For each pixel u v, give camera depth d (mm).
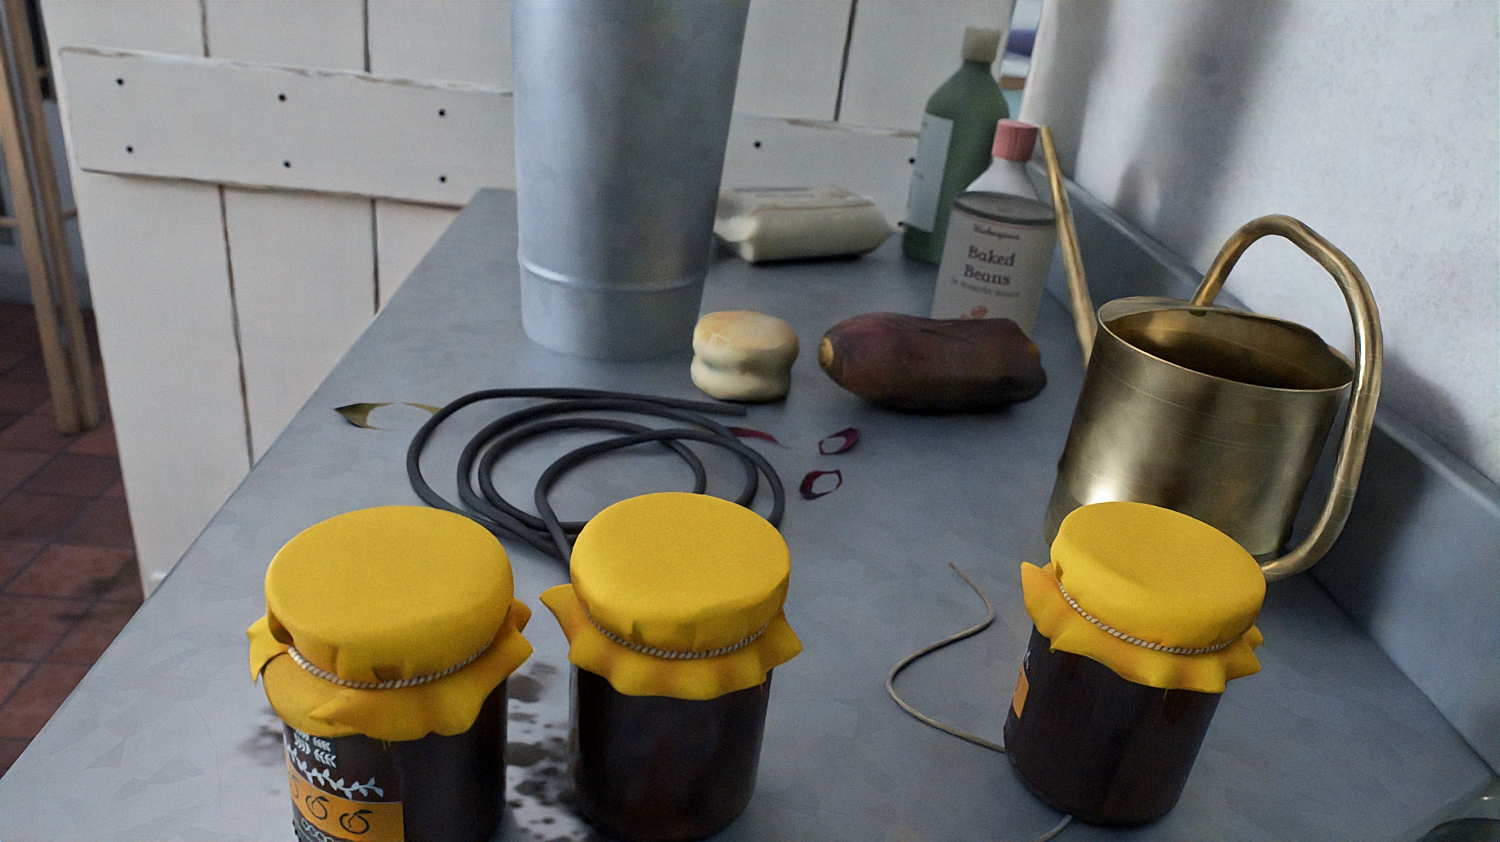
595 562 299
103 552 1848
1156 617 313
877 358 615
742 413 617
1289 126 603
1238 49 666
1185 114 731
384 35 1071
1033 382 643
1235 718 414
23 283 2790
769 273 881
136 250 1169
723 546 312
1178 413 439
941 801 358
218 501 1316
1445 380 466
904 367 618
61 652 1606
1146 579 321
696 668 291
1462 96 470
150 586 1347
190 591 418
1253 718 415
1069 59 964
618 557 301
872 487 558
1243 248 459
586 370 658
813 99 1104
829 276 891
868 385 622
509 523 468
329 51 1077
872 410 649
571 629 306
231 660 384
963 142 904
